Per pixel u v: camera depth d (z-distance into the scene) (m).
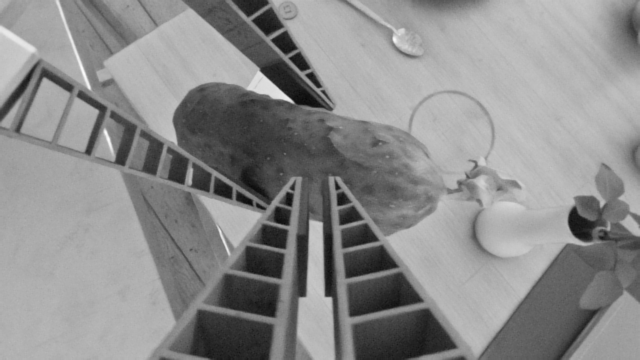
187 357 0.051
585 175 0.430
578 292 0.405
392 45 0.447
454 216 0.416
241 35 0.146
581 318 0.401
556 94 0.444
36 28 0.534
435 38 0.450
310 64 0.155
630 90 0.449
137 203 0.522
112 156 0.508
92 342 0.470
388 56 0.444
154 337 0.473
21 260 0.482
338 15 0.450
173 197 1.155
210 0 0.134
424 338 0.063
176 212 1.148
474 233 0.414
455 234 0.413
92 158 0.112
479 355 0.393
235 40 0.152
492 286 0.405
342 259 0.073
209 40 0.439
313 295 0.397
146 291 0.482
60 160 0.505
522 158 0.430
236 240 0.403
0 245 0.484
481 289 0.404
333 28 0.447
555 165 0.430
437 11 0.456
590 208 0.281
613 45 0.458
